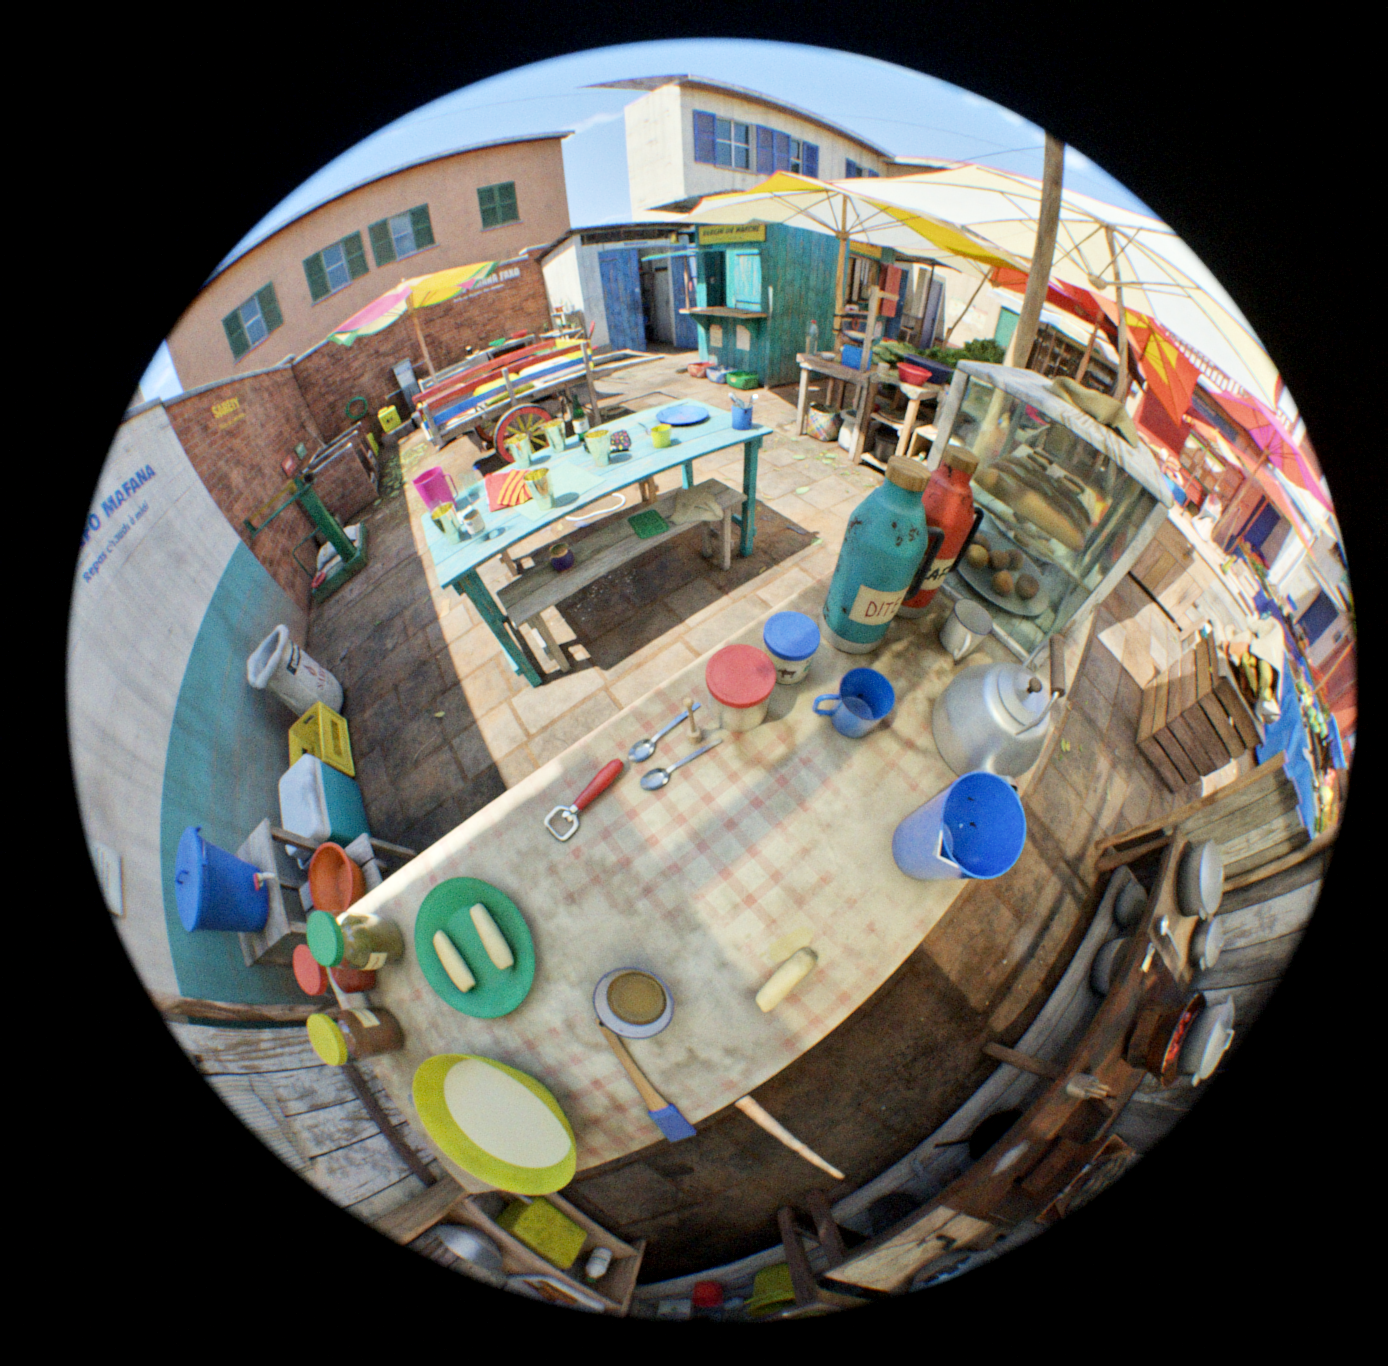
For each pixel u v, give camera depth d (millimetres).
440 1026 306
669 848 463
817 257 2356
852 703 561
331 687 1470
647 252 3988
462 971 341
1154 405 2737
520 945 378
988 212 606
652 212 3259
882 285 3940
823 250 2293
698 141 1749
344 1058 163
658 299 4785
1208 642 915
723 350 3587
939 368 1788
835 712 518
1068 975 759
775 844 462
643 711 564
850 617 542
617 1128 253
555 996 356
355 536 2253
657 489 2146
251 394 1113
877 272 3729
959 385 396
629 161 2302
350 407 3257
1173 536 1494
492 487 1148
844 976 368
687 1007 356
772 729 545
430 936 368
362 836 939
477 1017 325
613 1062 311
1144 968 434
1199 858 477
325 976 233
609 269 3384
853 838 461
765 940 399
